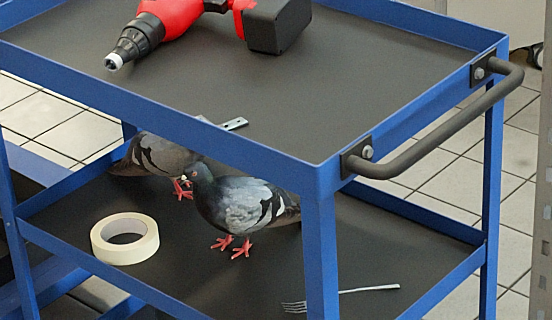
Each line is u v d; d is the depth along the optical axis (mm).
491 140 1987
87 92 1902
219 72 1961
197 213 2274
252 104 1872
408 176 3242
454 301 2814
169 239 2213
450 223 2163
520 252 2949
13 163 3021
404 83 1899
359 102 1859
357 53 1987
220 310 2041
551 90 1371
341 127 1803
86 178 2377
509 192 3157
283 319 2014
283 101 1874
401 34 2033
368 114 1829
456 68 1929
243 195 2095
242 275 2115
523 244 2974
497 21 3521
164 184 2360
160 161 2266
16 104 3673
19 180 2853
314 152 1752
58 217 2289
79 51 2047
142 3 2035
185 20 2032
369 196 2267
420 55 1970
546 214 1485
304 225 1712
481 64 1869
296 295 2063
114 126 3537
